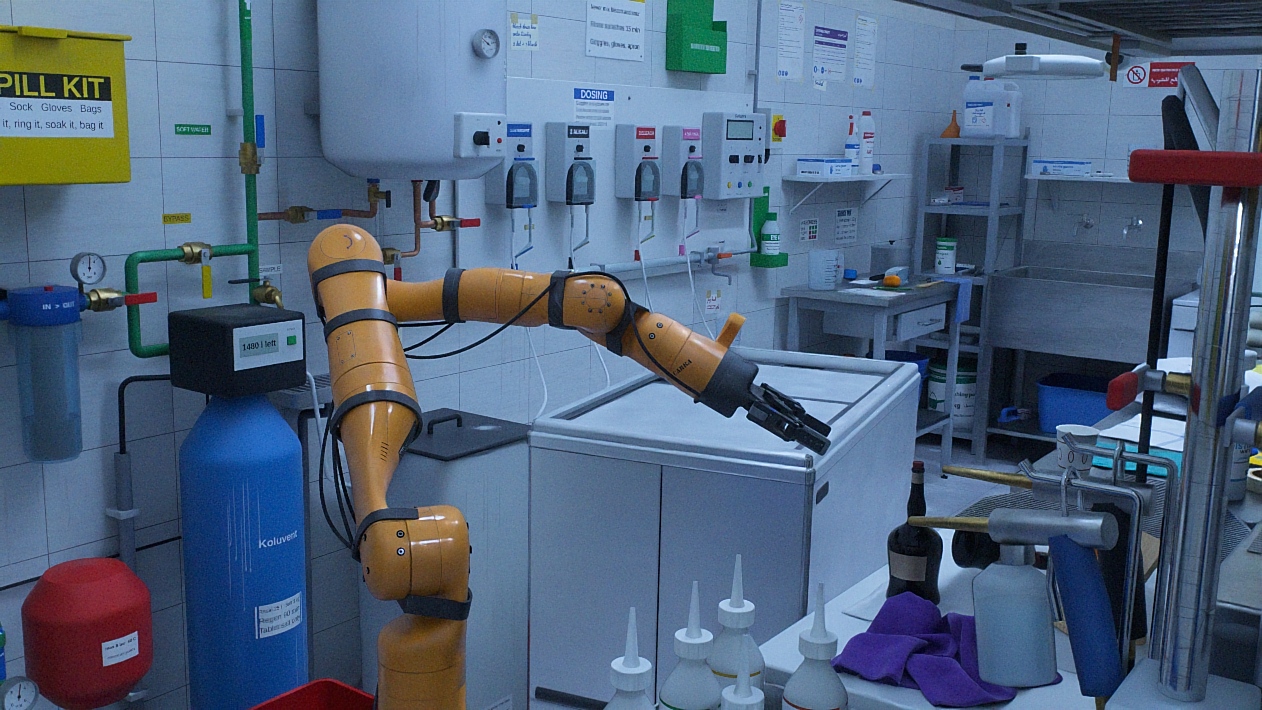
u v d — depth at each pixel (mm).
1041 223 5852
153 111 2549
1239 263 697
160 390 2644
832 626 1326
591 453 2217
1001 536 852
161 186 2585
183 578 2751
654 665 2236
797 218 4900
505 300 1485
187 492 2503
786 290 4778
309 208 2825
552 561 2290
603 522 2232
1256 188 690
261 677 2559
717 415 2381
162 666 2735
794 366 3012
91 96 2205
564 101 3582
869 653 1228
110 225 2502
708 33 4091
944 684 1168
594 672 2291
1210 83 5338
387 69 2603
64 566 2252
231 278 2756
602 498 2225
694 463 2136
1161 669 756
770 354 3041
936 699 1146
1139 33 1400
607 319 1473
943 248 5752
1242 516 1918
